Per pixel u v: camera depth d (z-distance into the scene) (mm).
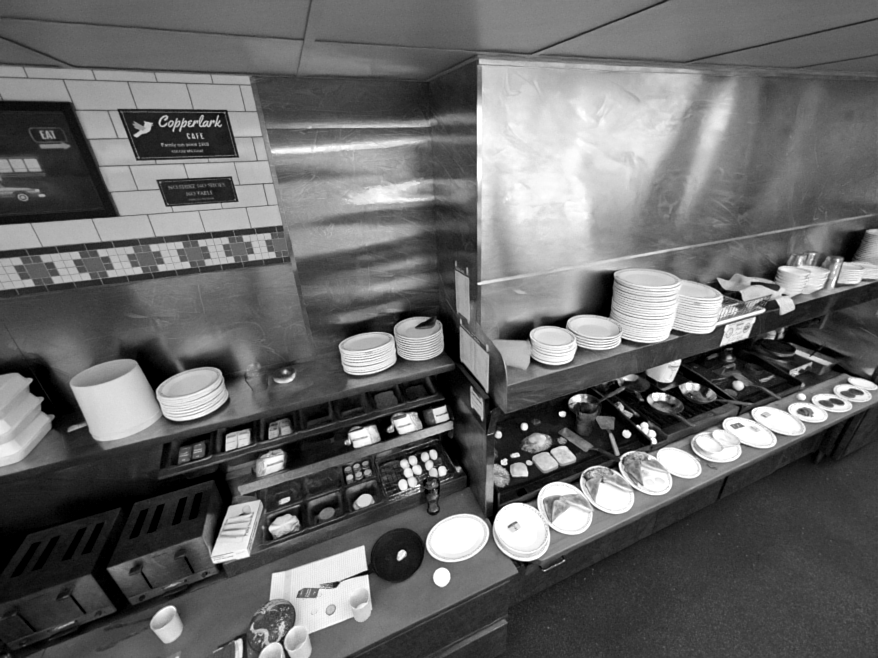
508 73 1170
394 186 1593
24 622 1327
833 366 2745
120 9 679
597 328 1612
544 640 2063
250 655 1322
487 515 1762
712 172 1677
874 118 1977
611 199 1514
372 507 1745
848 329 2716
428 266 1799
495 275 1443
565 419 2324
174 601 1489
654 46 1068
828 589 2262
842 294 2082
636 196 1559
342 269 1645
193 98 1239
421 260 1773
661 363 1674
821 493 2858
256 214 1436
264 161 1381
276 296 1582
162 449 1520
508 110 1215
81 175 1203
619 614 2166
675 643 2038
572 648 2028
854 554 2444
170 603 1483
